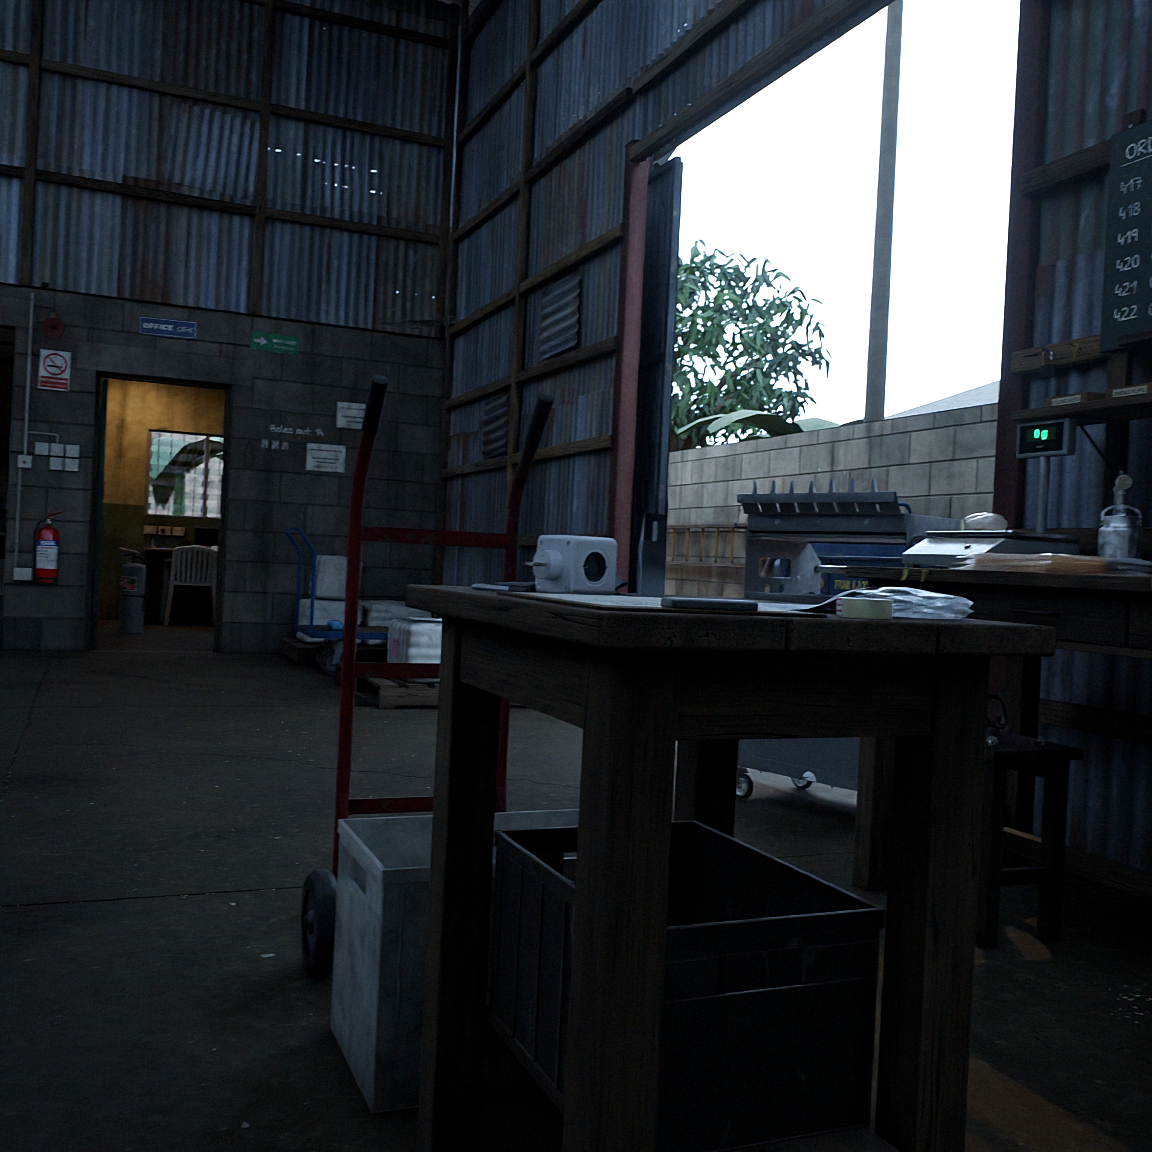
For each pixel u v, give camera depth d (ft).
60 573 26.879
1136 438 10.232
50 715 17.143
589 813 3.501
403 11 29.982
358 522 7.558
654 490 20.634
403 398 29.985
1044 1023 6.986
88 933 7.747
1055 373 11.132
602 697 3.449
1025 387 11.413
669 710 3.452
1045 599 8.065
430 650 20.068
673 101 19.089
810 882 4.449
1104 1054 6.565
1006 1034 6.787
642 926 3.435
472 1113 4.951
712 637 3.318
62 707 18.011
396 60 29.943
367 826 6.448
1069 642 7.868
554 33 23.771
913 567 10.069
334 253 29.431
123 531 38.524
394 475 29.941
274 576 28.809
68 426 26.863
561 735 17.654
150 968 7.166
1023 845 9.253
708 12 17.967
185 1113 5.364
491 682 4.482
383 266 29.914
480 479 27.688
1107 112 10.707
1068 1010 7.221
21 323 26.407
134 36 27.466
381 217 29.911
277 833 10.718
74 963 7.188
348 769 7.583
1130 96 10.474
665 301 20.156
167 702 19.160
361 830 6.436
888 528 11.949
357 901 5.917
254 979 7.069
